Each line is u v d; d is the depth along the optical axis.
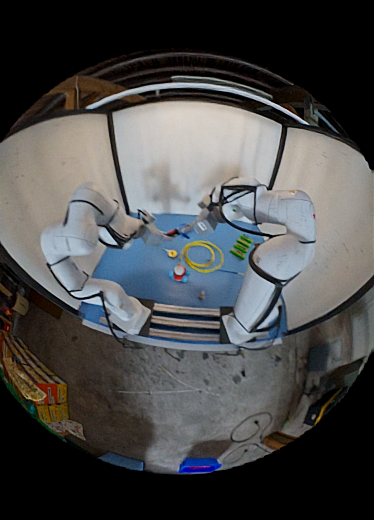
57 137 0.203
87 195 0.196
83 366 0.946
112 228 0.305
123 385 0.894
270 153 0.536
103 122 0.414
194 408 0.751
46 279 0.370
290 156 0.427
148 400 0.809
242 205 0.281
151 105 0.392
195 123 0.496
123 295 0.370
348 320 0.855
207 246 0.838
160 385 0.936
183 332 0.539
